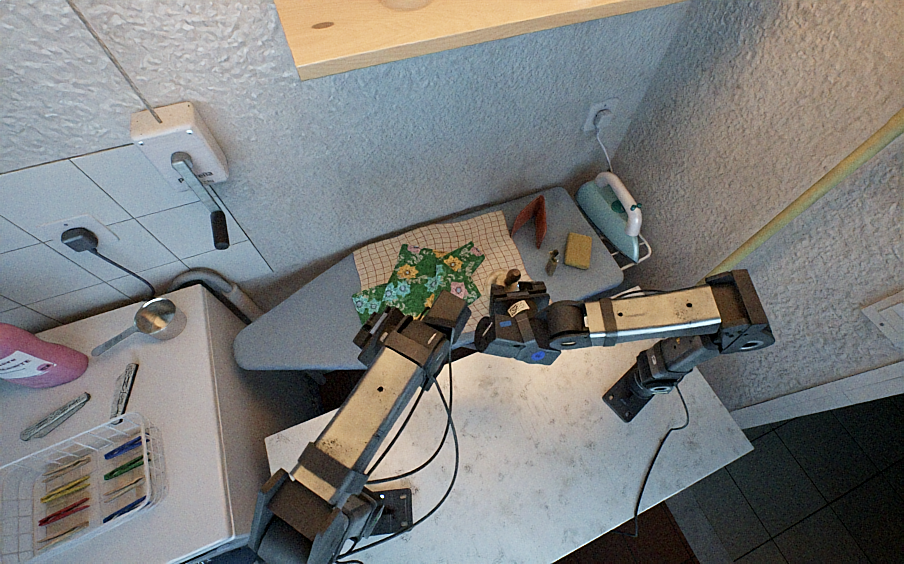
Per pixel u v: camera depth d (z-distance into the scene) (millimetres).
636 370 874
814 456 1655
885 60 579
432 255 1041
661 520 1526
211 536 676
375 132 795
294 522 392
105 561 655
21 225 665
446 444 842
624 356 948
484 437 851
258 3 540
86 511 688
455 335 604
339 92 694
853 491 1594
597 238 1090
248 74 611
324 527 375
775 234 815
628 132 1114
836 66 635
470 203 1122
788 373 887
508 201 1146
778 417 942
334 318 953
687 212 1010
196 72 581
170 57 553
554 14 500
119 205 706
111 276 831
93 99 559
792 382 884
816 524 1534
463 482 808
